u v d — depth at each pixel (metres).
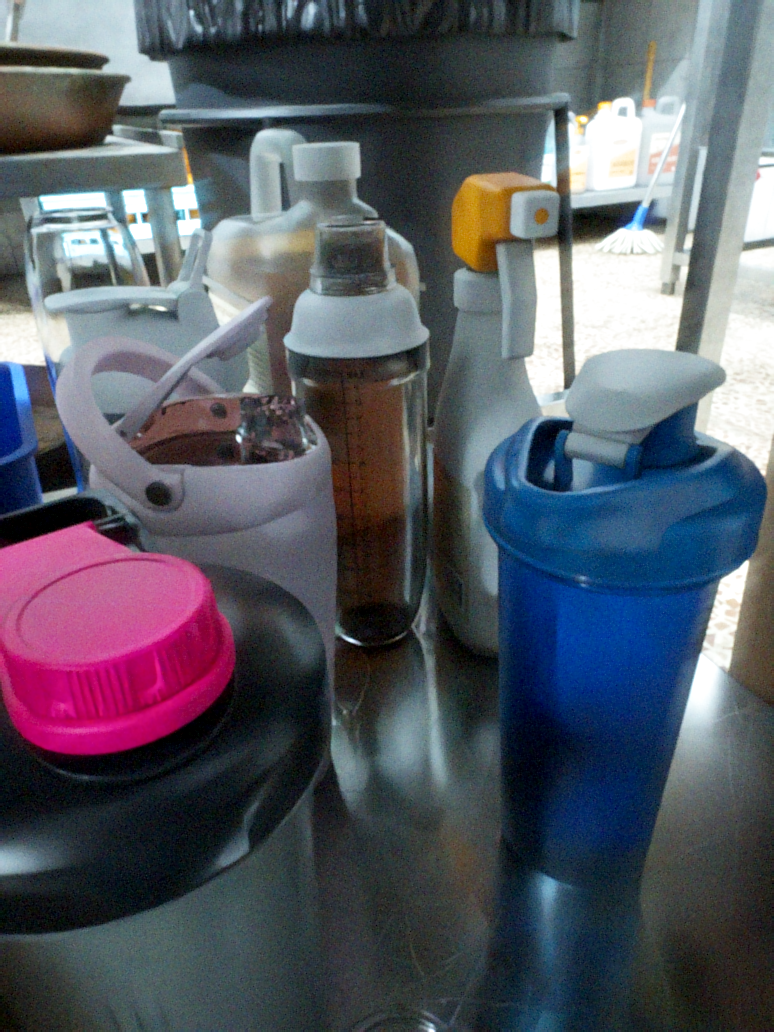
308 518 0.292
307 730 0.157
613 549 0.216
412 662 0.459
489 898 0.323
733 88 0.771
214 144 0.826
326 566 0.314
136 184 0.644
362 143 0.764
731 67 0.768
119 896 0.135
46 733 0.130
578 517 0.207
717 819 0.353
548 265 2.530
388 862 0.339
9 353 1.826
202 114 0.786
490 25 0.723
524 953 0.302
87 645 0.131
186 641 0.134
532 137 0.856
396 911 0.319
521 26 0.742
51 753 0.138
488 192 0.347
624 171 2.754
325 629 0.329
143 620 0.136
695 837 0.345
